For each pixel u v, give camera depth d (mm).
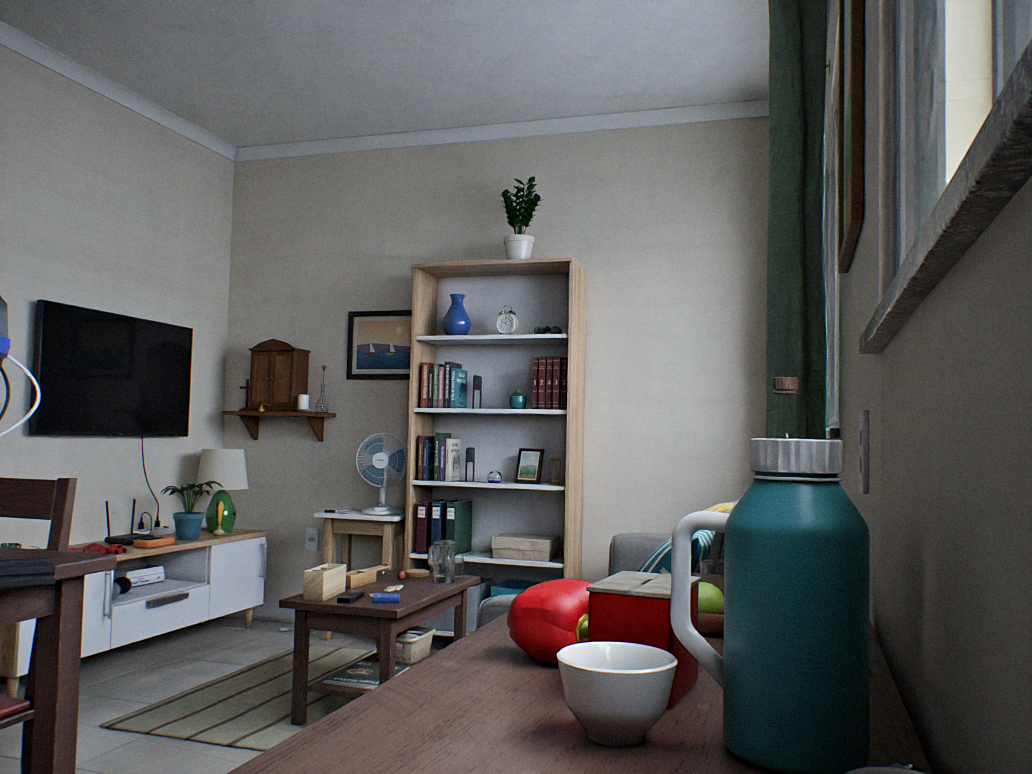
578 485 4187
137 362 4190
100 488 4062
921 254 576
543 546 4082
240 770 547
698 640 629
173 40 3610
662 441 4189
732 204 4154
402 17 3367
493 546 4146
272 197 4921
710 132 4205
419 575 3633
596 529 4260
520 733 628
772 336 2147
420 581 3521
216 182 4859
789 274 2130
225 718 3120
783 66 2159
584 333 4289
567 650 648
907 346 831
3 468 3565
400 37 3537
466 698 709
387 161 4717
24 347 3659
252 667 3793
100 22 3465
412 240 4645
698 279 4182
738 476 4074
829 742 554
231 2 3280
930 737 676
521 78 3913
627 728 597
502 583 4273
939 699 634
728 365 4117
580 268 4204
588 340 4327
